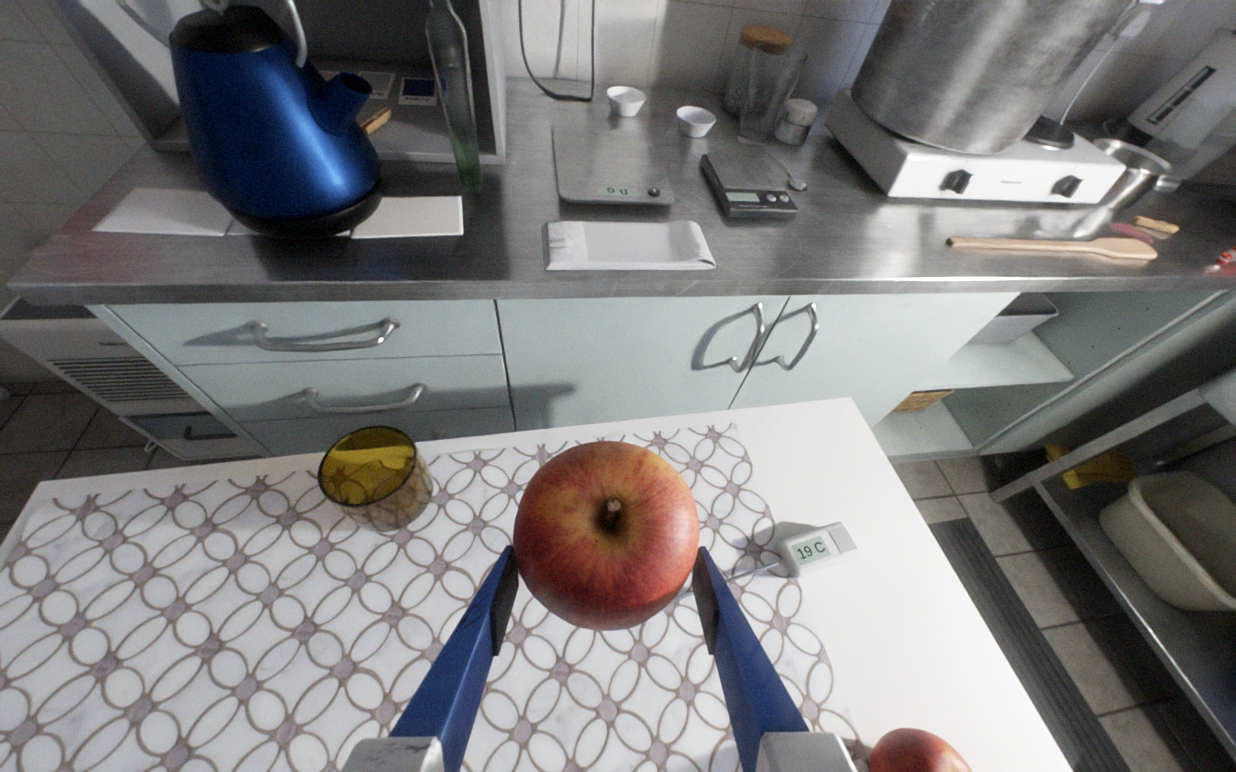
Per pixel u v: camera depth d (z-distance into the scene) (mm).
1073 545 1435
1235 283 761
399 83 763
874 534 486
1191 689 1049
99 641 348
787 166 786
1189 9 976
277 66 414
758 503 488
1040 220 781
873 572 460
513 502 455
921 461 1559
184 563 387
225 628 363
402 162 644
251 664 351
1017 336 1147
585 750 345
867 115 779
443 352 659
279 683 347
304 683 348
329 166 467
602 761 342
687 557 146
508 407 800
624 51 880
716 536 460
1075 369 1128
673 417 546
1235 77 915
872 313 739
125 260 469
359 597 388
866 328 771
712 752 354
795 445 543
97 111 830
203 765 315
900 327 784
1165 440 1453
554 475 148
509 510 450
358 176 496
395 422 784
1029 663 1194
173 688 337
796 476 517
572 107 822
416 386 706
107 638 350
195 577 382
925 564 472
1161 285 732
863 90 741
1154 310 977
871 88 723
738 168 712
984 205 789
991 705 400
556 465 151
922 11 626
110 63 522
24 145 855
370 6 744
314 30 757
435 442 487
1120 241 751
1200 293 907
